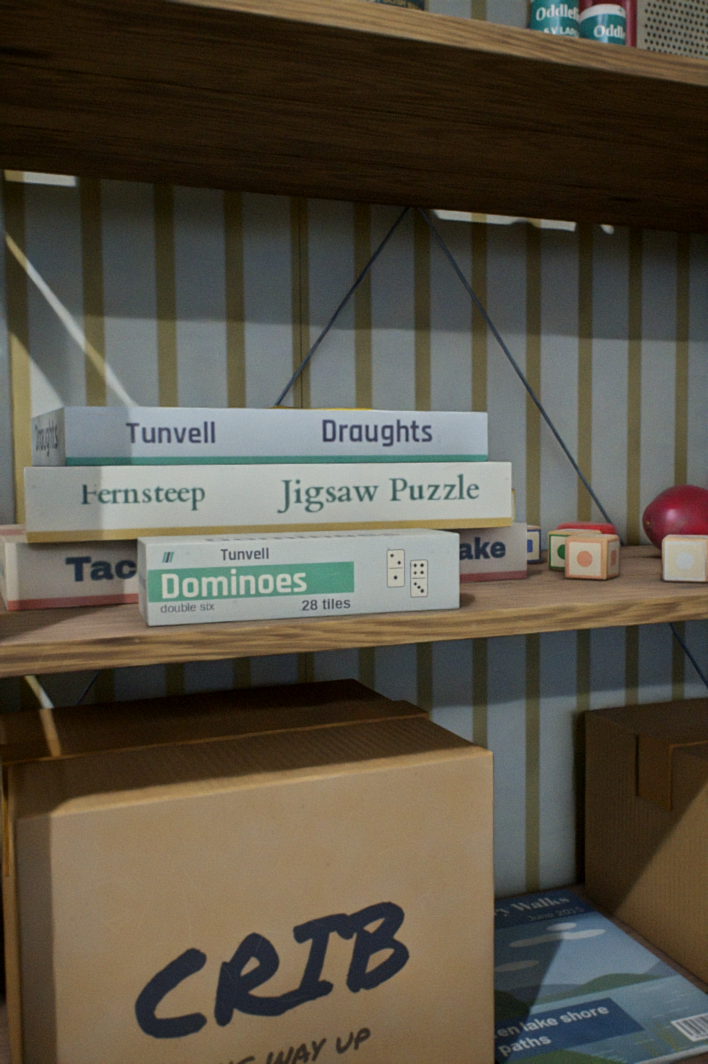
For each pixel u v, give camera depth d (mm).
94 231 883
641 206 971
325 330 943
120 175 849
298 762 674
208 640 560
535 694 1081
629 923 980
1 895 889
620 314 1090
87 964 593
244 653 568
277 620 590
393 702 829
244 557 585
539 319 1054
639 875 961
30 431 874
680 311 1119
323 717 782
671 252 1110
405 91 663
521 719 1076
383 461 755
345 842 653
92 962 594
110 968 599
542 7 679
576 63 623
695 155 810
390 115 709
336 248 967
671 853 912
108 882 595
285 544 592
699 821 874
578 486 1084
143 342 905
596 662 1107
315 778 644
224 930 624
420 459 769
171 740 722
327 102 682
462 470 714
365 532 646
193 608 578
